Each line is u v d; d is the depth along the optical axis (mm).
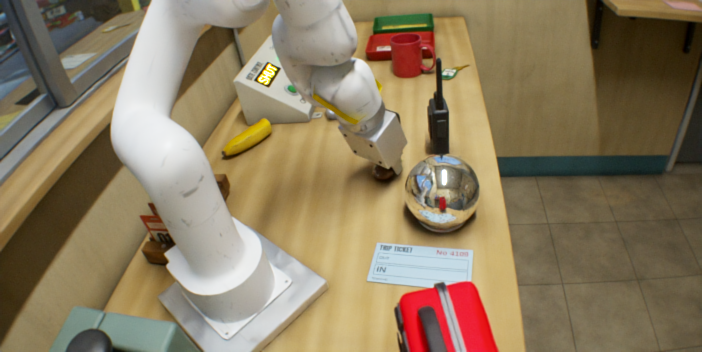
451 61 1136
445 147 780
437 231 663
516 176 1851
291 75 601
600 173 1772
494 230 650
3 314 421
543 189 1765
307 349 533
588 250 1475
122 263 679
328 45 516
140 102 479
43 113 597
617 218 1569
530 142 1725
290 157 876
